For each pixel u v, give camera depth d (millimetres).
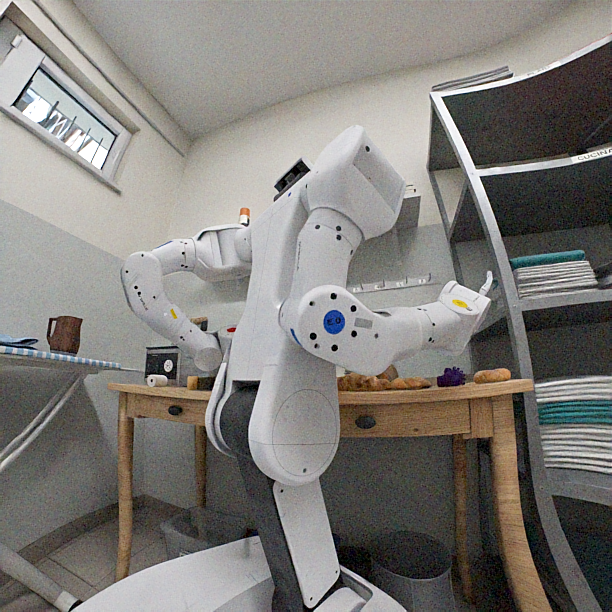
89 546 862
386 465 948
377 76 1578
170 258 605
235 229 706
